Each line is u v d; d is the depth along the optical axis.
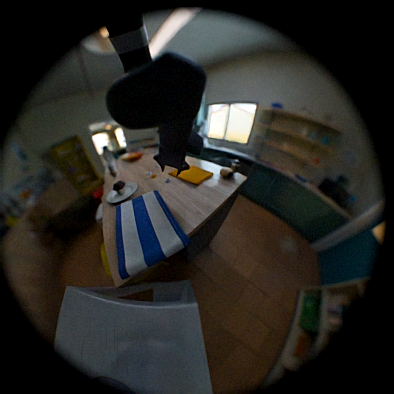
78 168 1.673
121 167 0.774
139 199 0.357
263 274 0.741
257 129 1.206
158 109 0.086
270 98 0.656
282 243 0.993
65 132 0.856
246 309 0.505
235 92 0.965
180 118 0.113
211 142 2.200
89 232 1.053
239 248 1.033
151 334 0.068
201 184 0.469
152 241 0.229
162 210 0.311
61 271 0.479
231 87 0.928
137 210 0.314
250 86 0.713
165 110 0.094
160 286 0.628
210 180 0.507
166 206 0.326
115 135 5.381
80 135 1.246
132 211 0.309
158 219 0.286
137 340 0.054
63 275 0.459
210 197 0.388
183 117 0.112
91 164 1.835
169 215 0.295
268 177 1.204
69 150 1.195
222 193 0.414
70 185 1.526
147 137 2.933
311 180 0.774
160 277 0.792
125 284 0.153
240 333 0.338
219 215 0.479
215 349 0.259
